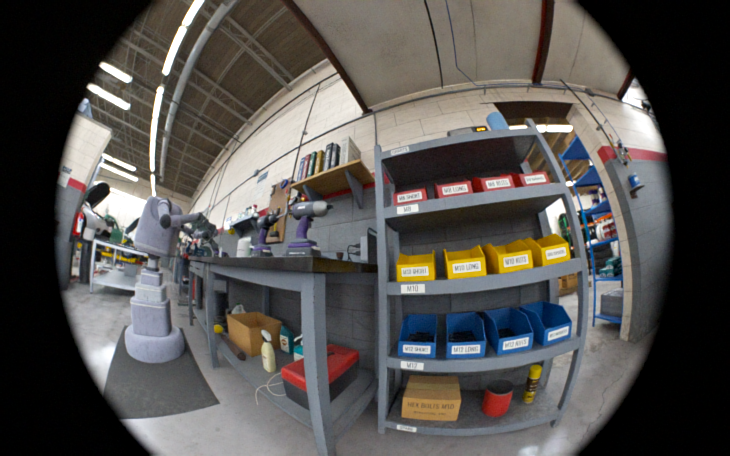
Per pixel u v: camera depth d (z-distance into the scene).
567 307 1.093
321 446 0.242
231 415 0.335
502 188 0.518
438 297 0.799
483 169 0.793
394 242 0.923
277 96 3.038
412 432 0.397
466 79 0.952
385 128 1.257
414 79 1.061
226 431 0.223
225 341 0.788
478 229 0.788
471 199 0.552
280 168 1.851
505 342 0.379
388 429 0.437
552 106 0.630
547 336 0.297
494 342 0.430
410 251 0.934
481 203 0.531
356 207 1.176
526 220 0.661
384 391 0.490
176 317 1.141
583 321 0.213
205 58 1.512
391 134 1.211
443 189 0.630
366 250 0.767
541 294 0.531
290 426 0.404
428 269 0.586
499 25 0.374
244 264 0.529
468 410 0.387
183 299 1.916
